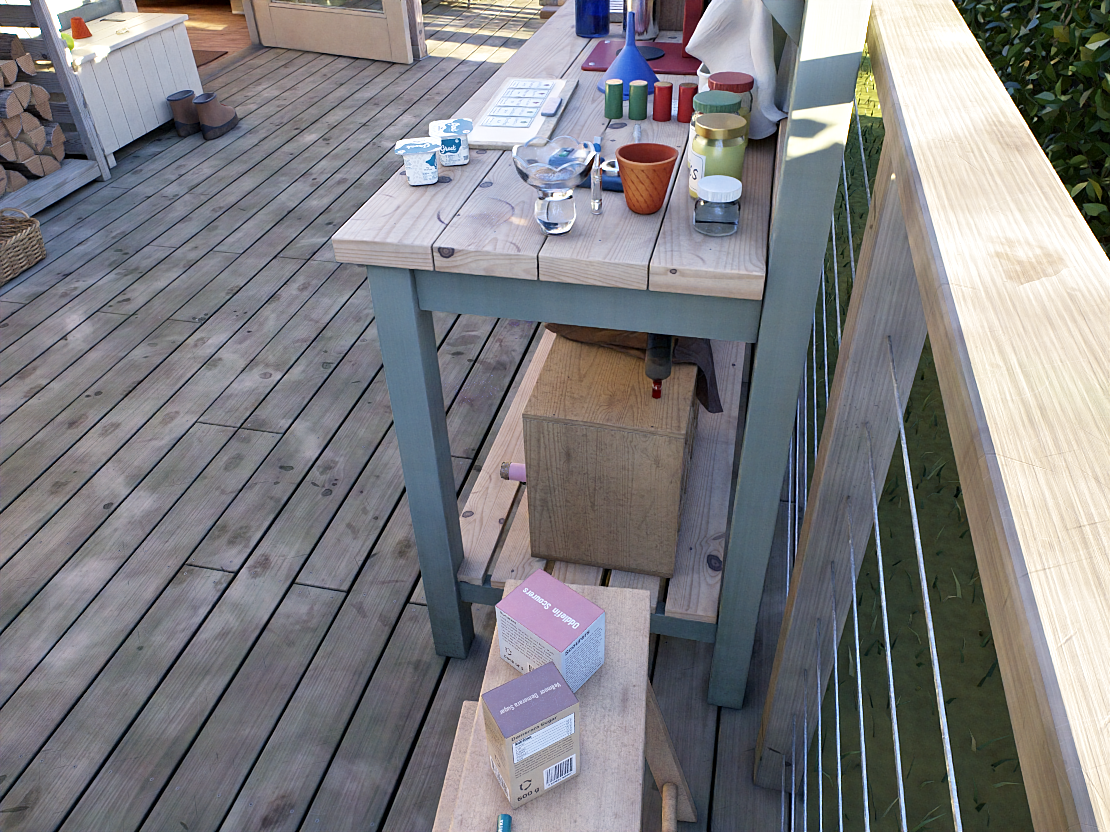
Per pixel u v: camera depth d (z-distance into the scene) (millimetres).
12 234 2962
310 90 4470
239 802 1373
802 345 1025
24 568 1793
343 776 1405
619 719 939
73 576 1771
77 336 2536
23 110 3185
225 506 1931
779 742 1290
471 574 1459
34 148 3284
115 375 2366
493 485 1639
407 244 1042
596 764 898
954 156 587
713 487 1620
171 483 1998
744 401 2204
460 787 881
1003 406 360
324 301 2671
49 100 3473
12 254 2806
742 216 1081
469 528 1547
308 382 2318
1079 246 475
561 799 868
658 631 1430
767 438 1120
